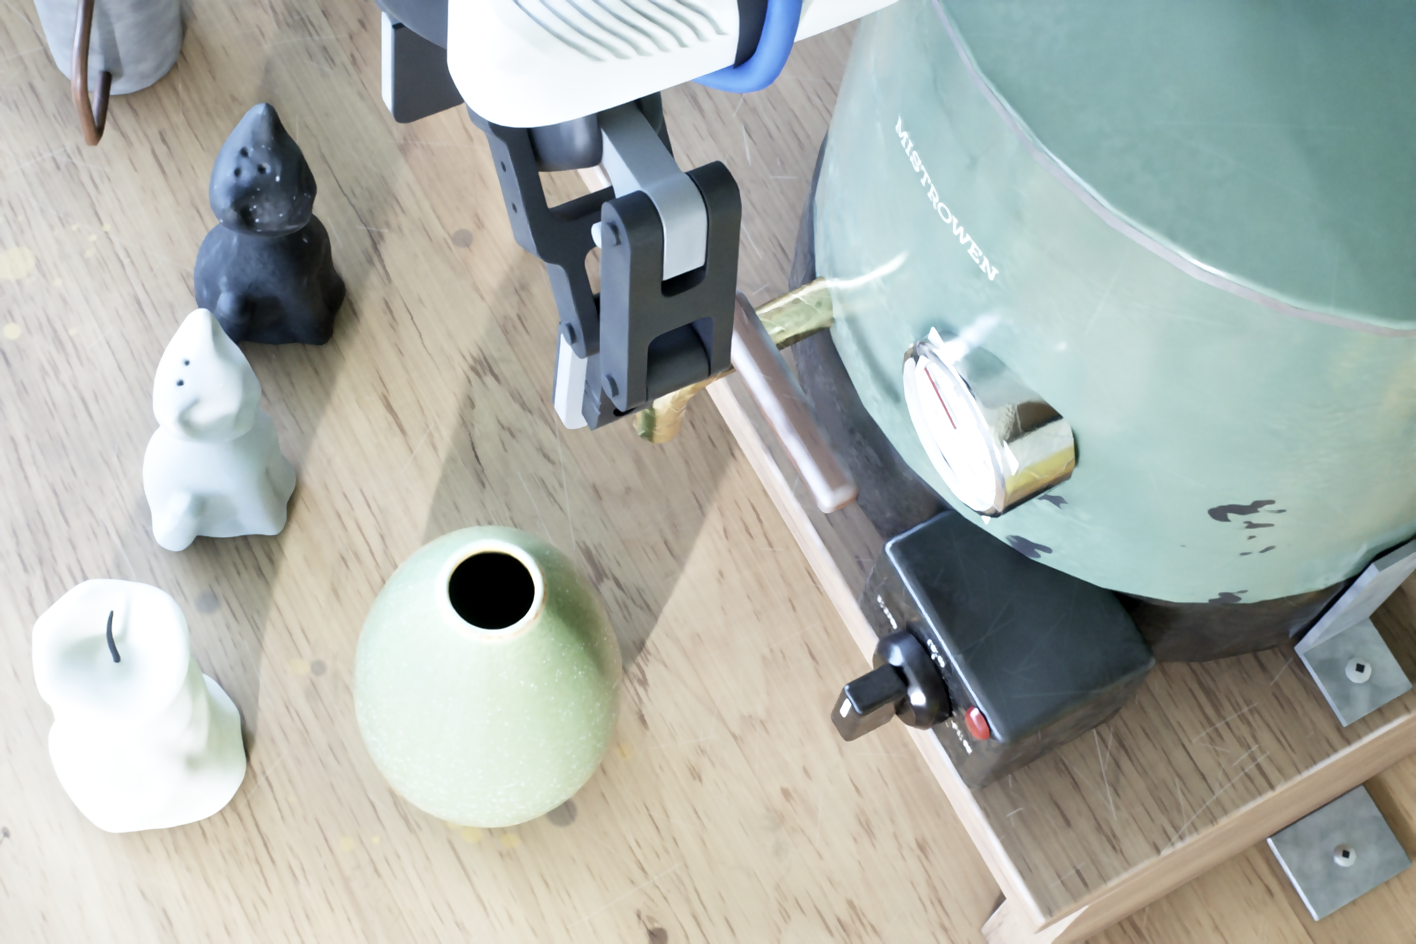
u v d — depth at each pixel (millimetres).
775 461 786
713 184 516
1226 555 690
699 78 464
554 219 551
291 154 835
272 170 830
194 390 802
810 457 694
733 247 528
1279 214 556
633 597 902
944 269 643
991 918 855
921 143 623
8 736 865
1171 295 577
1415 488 662
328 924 852
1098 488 671
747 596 906
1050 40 566
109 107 951
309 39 969
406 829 866
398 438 915
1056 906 745
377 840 864
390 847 864
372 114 960
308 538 899
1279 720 771
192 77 959
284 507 895
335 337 927
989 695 709
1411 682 779
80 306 922
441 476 912
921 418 686
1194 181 557
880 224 671
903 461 731
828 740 891
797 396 700
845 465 695
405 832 866
